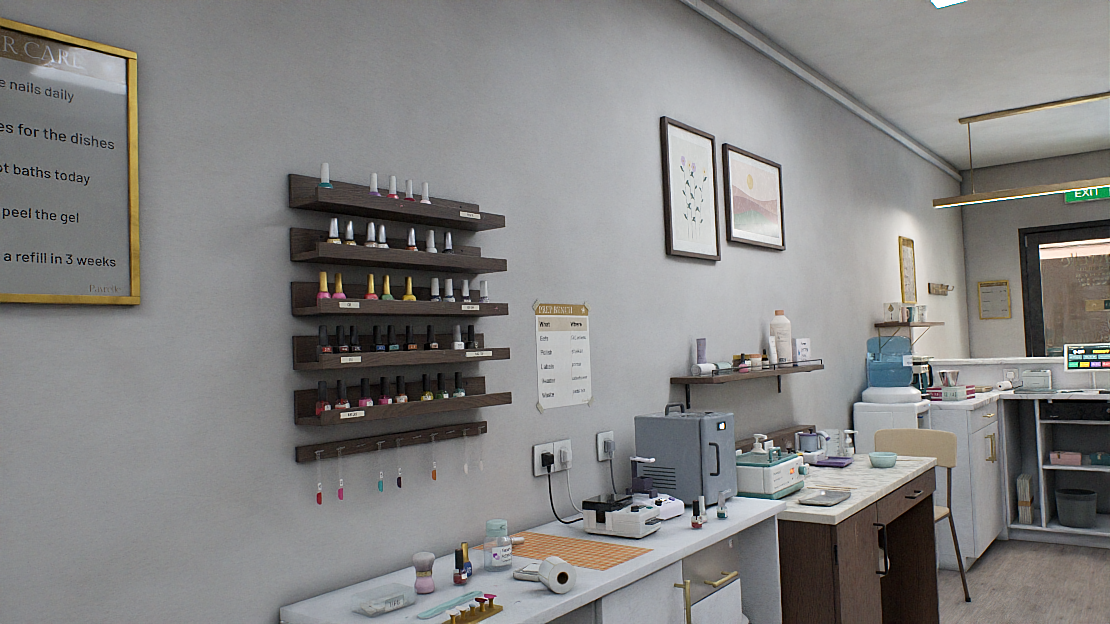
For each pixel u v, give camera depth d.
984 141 6.028
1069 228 6.587
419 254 1.828
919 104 4.989
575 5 2.549
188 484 1.479
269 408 1.619
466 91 2.128
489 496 2.112
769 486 2.621
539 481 2.278
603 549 1.963
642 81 2.851
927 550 3.443
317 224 1.735
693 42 3.179
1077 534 4.775
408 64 1.970
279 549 1.619
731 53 3.455
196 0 1.542
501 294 2.194
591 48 2.607
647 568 1.821
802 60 4.119
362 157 1.842
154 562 1.422
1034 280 6.744
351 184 1.798
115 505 1.375
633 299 2.723
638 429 2.544
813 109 4.225
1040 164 6.716
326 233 1.737
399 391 1.813
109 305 1.386
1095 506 4.794
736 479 2.526
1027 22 3.709
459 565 1.711
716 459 2.390
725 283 3.284
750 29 3.631
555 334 2.368
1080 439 5.214
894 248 5.303
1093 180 4.912
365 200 1.714
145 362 1.429
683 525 2.191
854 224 4.661
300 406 1.662
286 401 1.651
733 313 3.327
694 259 3.084
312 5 1.755
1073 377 5.079
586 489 2.452
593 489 2.481
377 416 1.708
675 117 3.028
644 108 2.851
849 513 2.525
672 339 2.917
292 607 1.601
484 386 2.103
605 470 2.537
